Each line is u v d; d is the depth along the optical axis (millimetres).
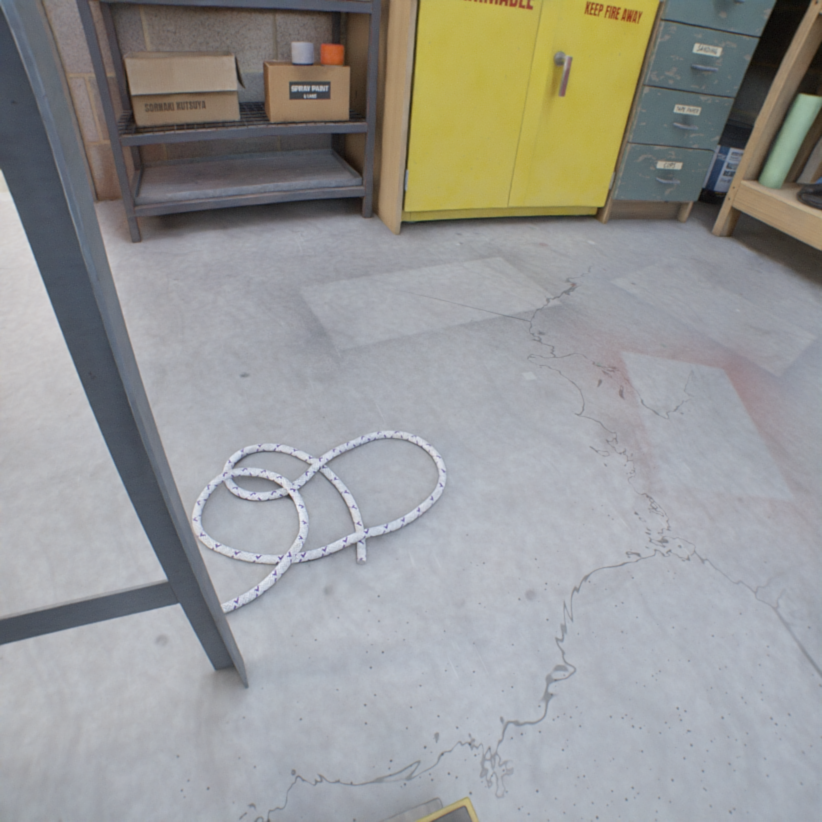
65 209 218
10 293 1137
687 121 1611
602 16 1308
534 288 1329
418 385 976
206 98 1300
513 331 1153
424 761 493
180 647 562
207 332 1059
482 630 615
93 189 1610
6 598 577
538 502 780
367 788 469
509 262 1441
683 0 1331
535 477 819
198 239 1420
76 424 822
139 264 1283
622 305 1307
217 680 538
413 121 1334
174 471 766
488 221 1685
